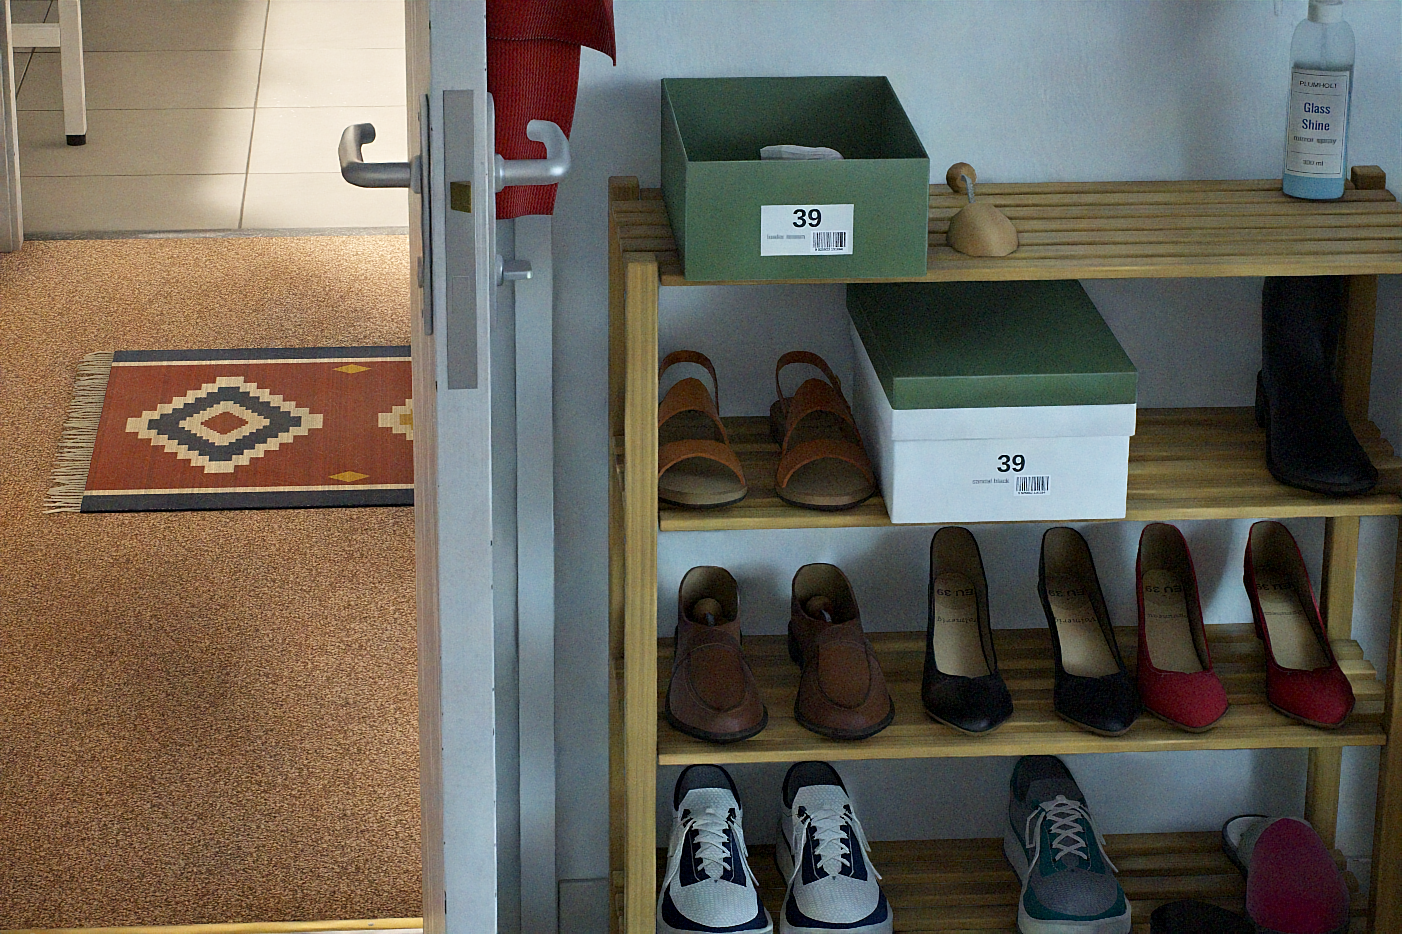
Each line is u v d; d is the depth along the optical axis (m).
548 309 3.454
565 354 3.498
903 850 3.658
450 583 2.610
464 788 2.667
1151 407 3.568
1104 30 3.432
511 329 3.471
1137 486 3.335
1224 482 3.347
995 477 3.233
